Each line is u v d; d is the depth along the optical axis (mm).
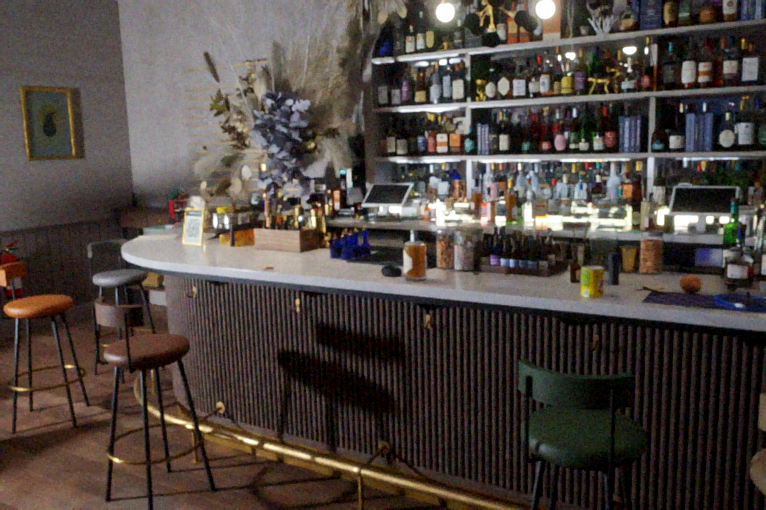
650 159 4347
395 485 2933
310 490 3295
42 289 6472
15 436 4016
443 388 3013
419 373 3056
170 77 6746
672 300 2340
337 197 5528
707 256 3850
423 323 3013
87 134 6777
